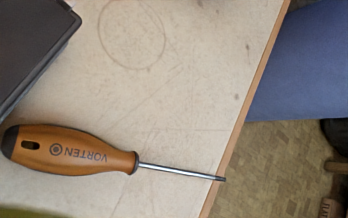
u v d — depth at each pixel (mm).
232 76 334
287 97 1155
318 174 1894
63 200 230
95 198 243
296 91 1108
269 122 1678
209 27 321
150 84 278
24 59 161
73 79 240
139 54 274
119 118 259
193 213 294
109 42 259
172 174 284
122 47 265
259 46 362
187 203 291
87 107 245
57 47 174
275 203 1661
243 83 343
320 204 1885
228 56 333
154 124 277
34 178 220
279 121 1725
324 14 1011
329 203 1844
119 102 260
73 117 238
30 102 222
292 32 1095
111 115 255
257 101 1280
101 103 251
